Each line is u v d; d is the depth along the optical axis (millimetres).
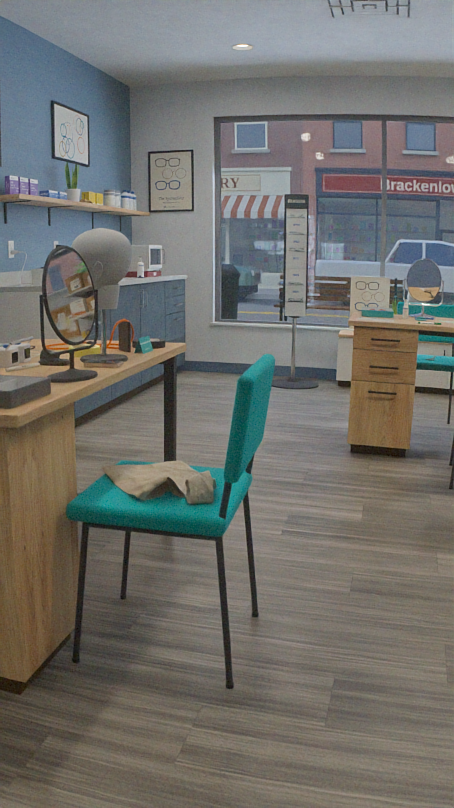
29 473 1692
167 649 2024
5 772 1513
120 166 6167
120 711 1739
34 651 1800
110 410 5122
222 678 1871
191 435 4394
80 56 5098
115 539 2824
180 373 6649
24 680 1762
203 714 1718
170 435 2723
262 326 6387
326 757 1532
